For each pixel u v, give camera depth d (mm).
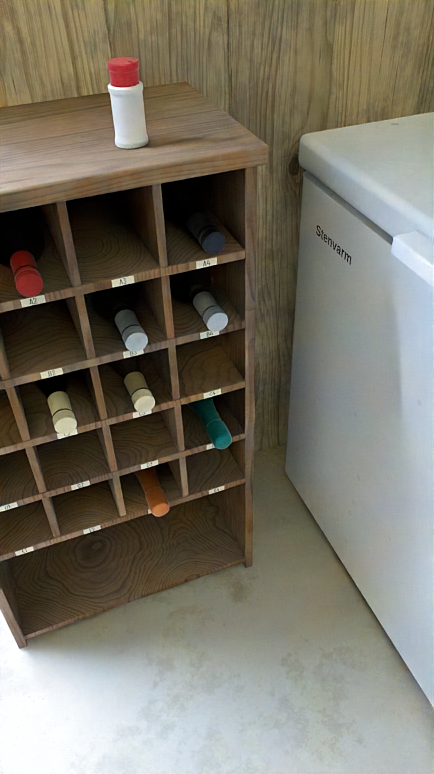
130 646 1267
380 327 954
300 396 1325
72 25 915
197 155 769
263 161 799
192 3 955
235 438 1118
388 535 1108
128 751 1120
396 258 869
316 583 1361
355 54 1096
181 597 1346
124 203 971
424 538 993
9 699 1195
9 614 1188
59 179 726
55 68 941
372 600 1246
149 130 842
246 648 1256
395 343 927
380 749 1110
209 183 954
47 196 727
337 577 1371
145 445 1103
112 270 853
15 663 1247
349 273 1000
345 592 1343
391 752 1106
